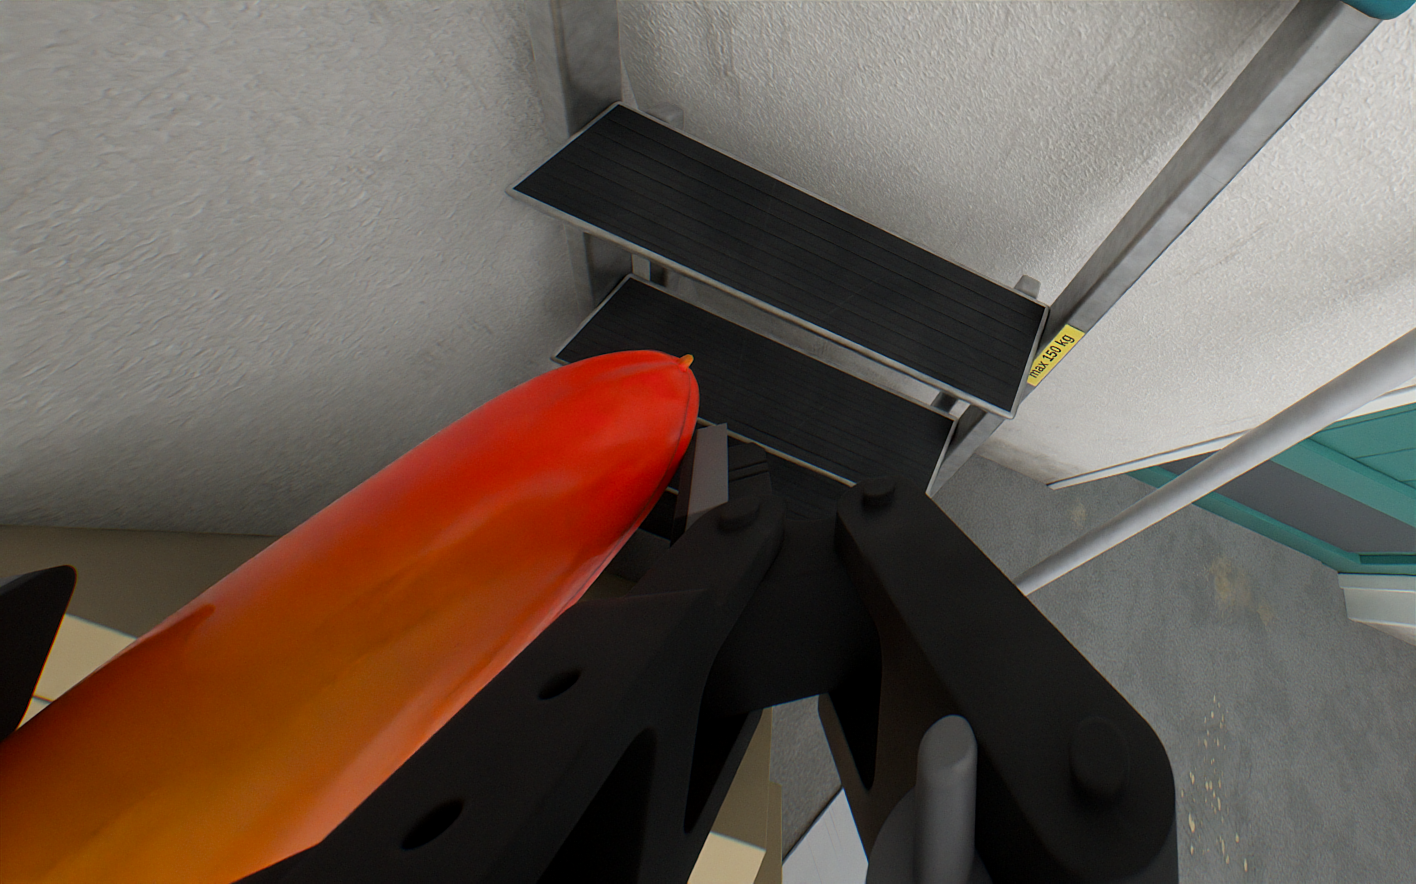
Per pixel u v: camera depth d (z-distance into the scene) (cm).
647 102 48.6
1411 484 82.2
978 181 42.9
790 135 45.8
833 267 33.9
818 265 33.6
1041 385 70.9
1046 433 85.1
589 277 42.1
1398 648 117.0
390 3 27.6
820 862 67.1
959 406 88.1
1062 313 34.8
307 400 33.7
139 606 21.3
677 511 6.9
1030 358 35.5
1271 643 107.0
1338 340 44.4
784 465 58.8
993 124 37.7
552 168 31.0
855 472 44.6
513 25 34.4
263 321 29.2
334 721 5.3
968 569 5.7
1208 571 111.2
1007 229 46.6
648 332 44.6
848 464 44.8
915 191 46.5
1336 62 21.2
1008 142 38.6
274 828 5.0
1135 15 28.5
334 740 5.3
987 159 40.6
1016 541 100.4
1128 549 107.6
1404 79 26.8
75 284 22.0
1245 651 104.1
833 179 48.9
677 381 8.3
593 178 31.6
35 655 5.8
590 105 33.0
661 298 46.3
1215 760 91.0
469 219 38.4
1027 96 34.9
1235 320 46.7
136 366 25.1
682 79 44.5
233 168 24.9
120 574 23.1
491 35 33.4
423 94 31.3
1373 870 90.0
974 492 103.0
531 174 30.5
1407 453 75.4
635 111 34.8
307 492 36.9
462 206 37.4
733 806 24.2
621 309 44.9
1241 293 43.6
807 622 6.2
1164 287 46.1
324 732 5.2
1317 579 119.8
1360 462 81.8
